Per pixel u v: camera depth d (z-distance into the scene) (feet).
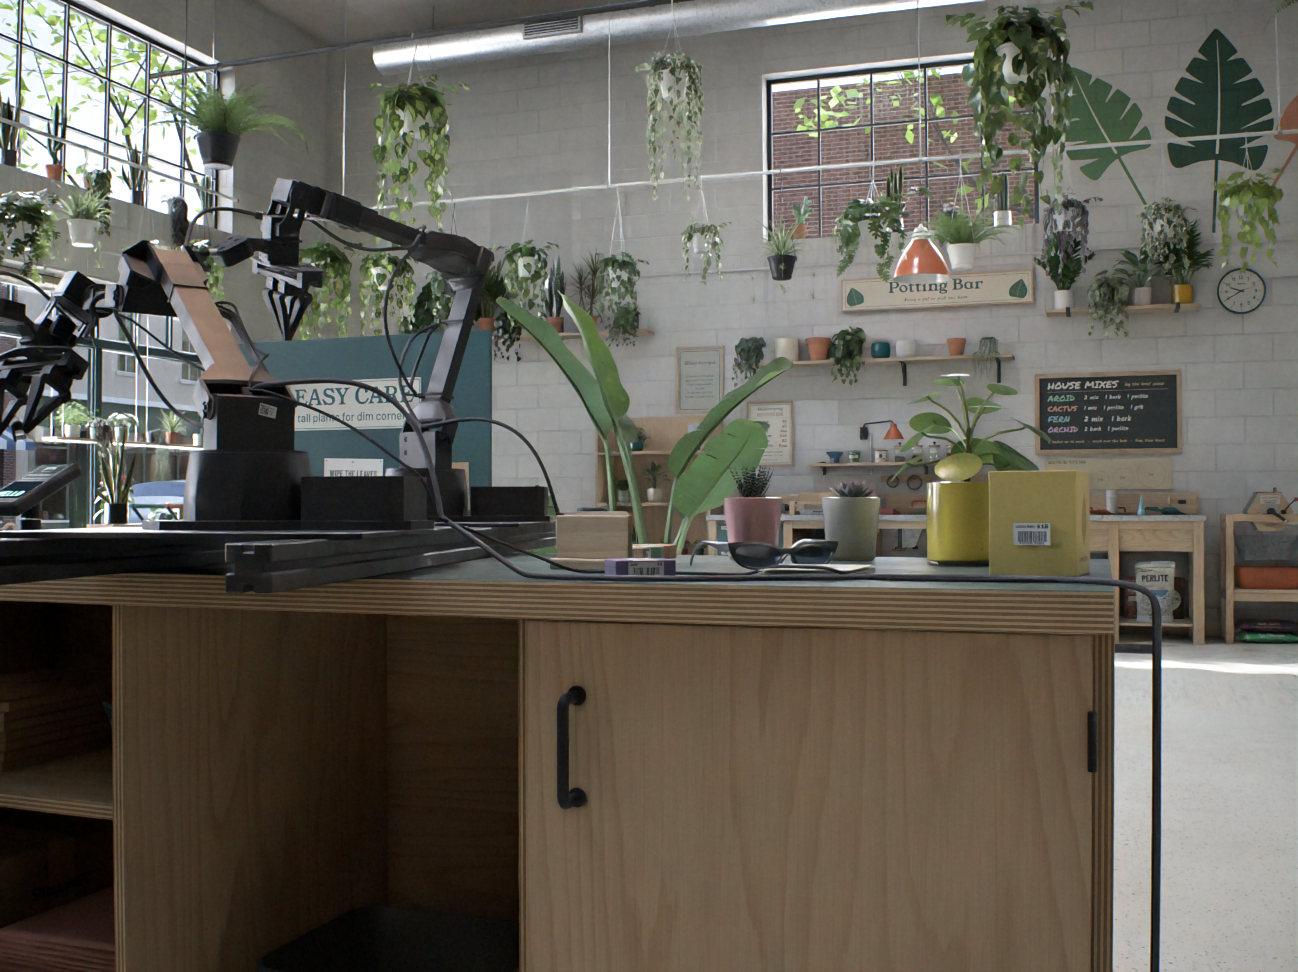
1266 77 30.798
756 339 34.209
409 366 13.469
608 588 3.903
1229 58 31.079
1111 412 31.858
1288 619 30.465
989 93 19.251
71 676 5.948
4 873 5.468
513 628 6.154
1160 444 31.464
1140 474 31.611
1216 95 31.171
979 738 3.587
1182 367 31.360
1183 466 31.317
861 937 3.685
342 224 6.138
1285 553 29.929
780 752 3.773
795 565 4.059
